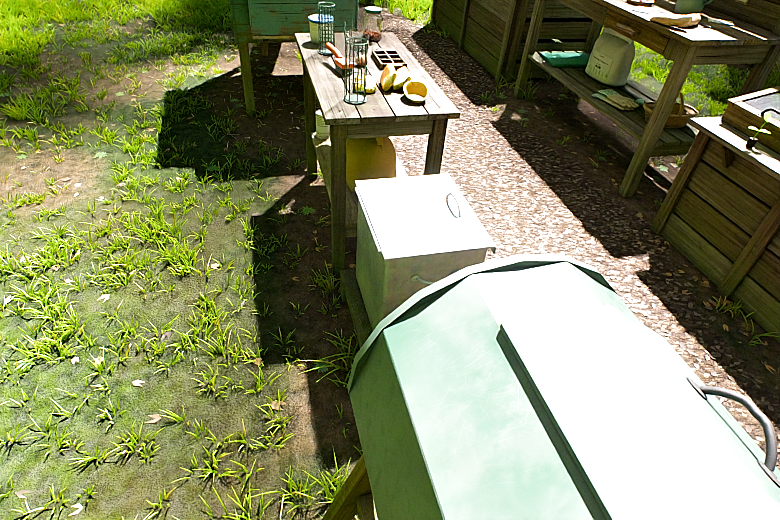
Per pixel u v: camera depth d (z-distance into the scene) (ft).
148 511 4.457
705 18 8.342
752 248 6.693
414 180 5.660
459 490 1.706
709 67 15.177
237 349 5.867
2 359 5.584
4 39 12.786
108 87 11.354
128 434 5.003
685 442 1.603
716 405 1.985
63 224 7.480
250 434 5.095
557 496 1.538
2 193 7.986
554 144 10.630
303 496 4.607
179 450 4.911
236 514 4.272
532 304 2.094
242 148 9.472
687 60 7.571
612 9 8.740
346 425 5.242
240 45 9.810
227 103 11.124
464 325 2.081
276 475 4.788
